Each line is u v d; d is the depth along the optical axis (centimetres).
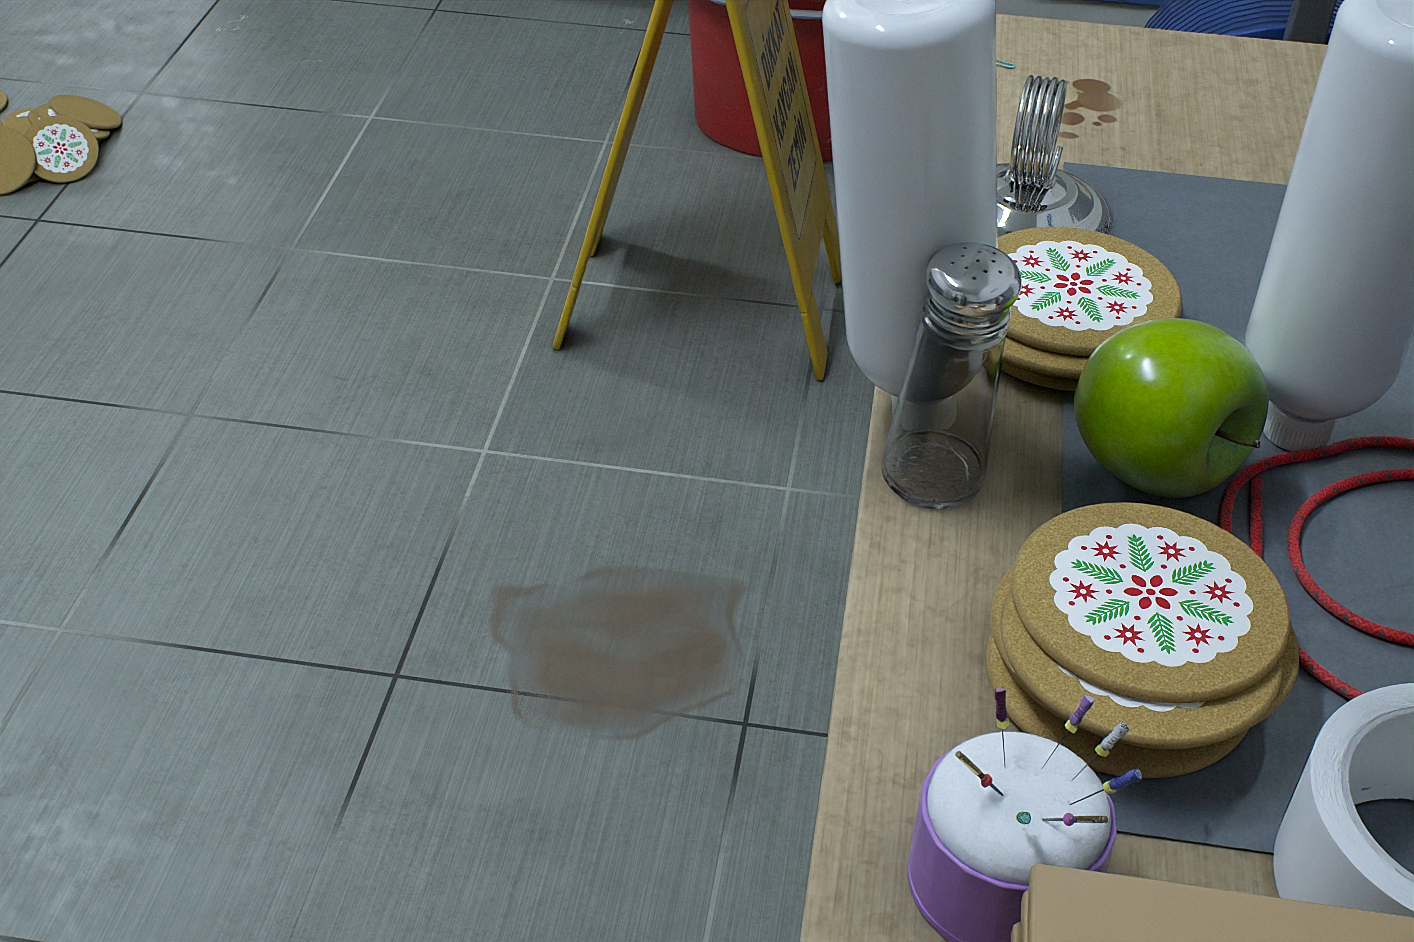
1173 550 64.7
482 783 161.5
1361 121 63.7
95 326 212.8
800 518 189.9
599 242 229.5
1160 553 64.6
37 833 156.0
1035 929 49.9
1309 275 68.3
